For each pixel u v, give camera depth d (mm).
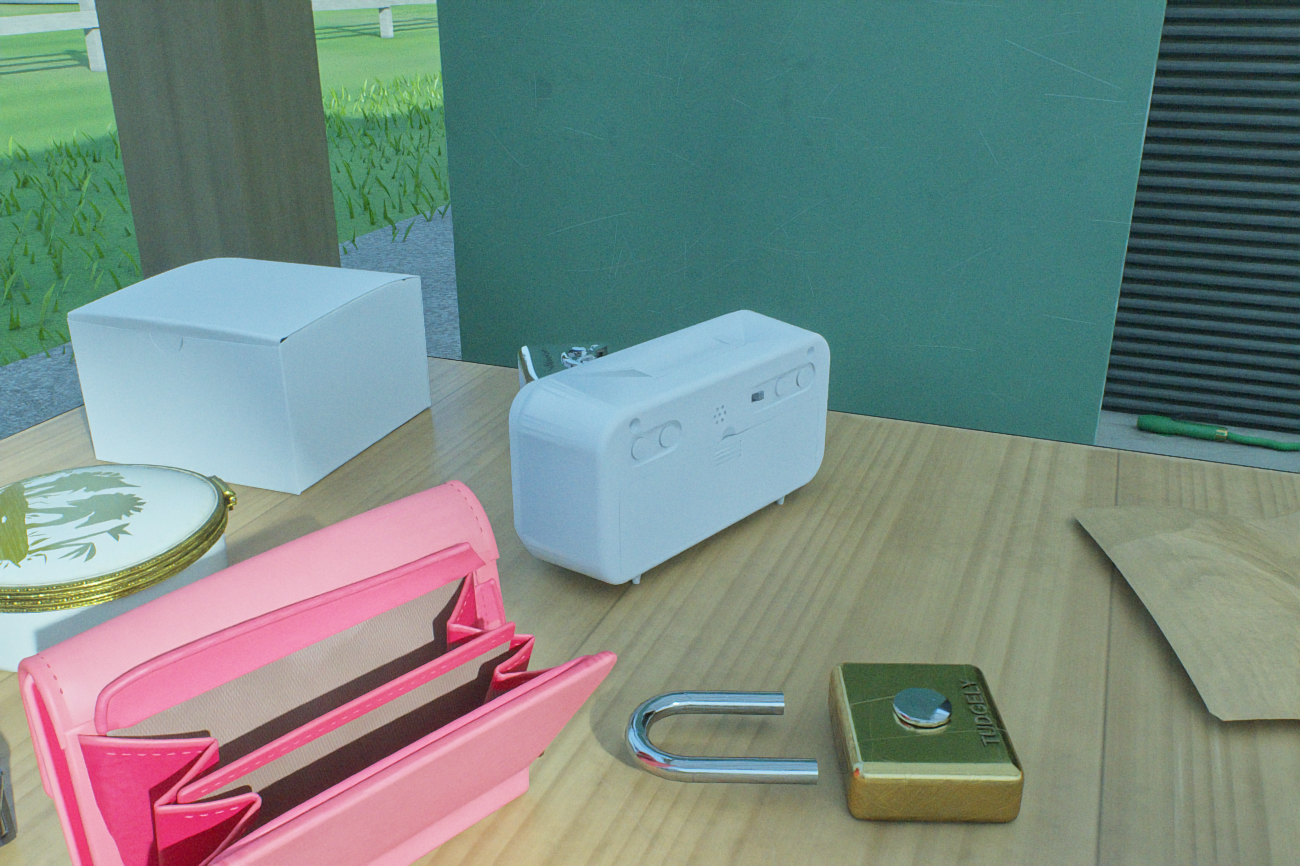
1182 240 2358
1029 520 429
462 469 474
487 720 219
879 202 709
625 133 754
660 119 742
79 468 391
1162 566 371
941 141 682
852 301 738
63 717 203
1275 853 271
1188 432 2385
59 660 207
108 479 375
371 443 495
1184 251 2360
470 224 822
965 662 344
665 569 396
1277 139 2227
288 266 520
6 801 268
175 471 394
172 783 214
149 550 344
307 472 454
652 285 787
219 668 221
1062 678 336
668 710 308
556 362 506
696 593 382
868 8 671
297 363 439
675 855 271
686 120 736
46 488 369
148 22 675
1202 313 2389
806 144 713
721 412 388
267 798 220
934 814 277
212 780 204
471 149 800
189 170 704
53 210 4539
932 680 306
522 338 841
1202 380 2443
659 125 743
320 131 757
